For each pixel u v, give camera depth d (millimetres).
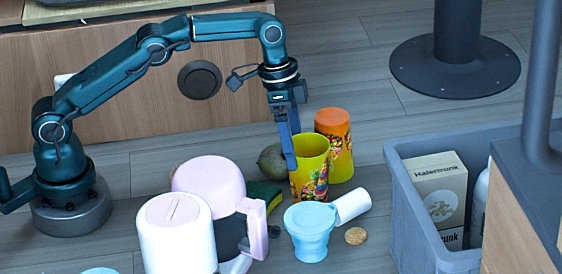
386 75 2044
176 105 1858
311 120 1909
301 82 1561
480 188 1461
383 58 2108
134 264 1566
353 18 2279
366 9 2317
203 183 1432
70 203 1618
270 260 1559
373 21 2261
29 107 1805
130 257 1581
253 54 1822
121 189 1744
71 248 1607
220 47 1801
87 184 1617
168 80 1823
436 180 1403
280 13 2321
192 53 1798
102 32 1742
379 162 1776
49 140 1552
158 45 1508
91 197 1645
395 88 1997
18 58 1742
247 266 1522
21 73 1761
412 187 1353
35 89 1785
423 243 1339
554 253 891
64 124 1547
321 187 1636
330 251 1570
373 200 1680
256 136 1870
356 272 1524
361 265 1537
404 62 2068
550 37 723
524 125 780
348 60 2108
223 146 1847
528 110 768
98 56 1768
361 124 1888
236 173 1453
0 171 1554
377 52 2132
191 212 1343
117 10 1723
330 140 1679
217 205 1422
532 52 740
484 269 1136
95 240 1623
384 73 2052
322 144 1648
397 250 1507
